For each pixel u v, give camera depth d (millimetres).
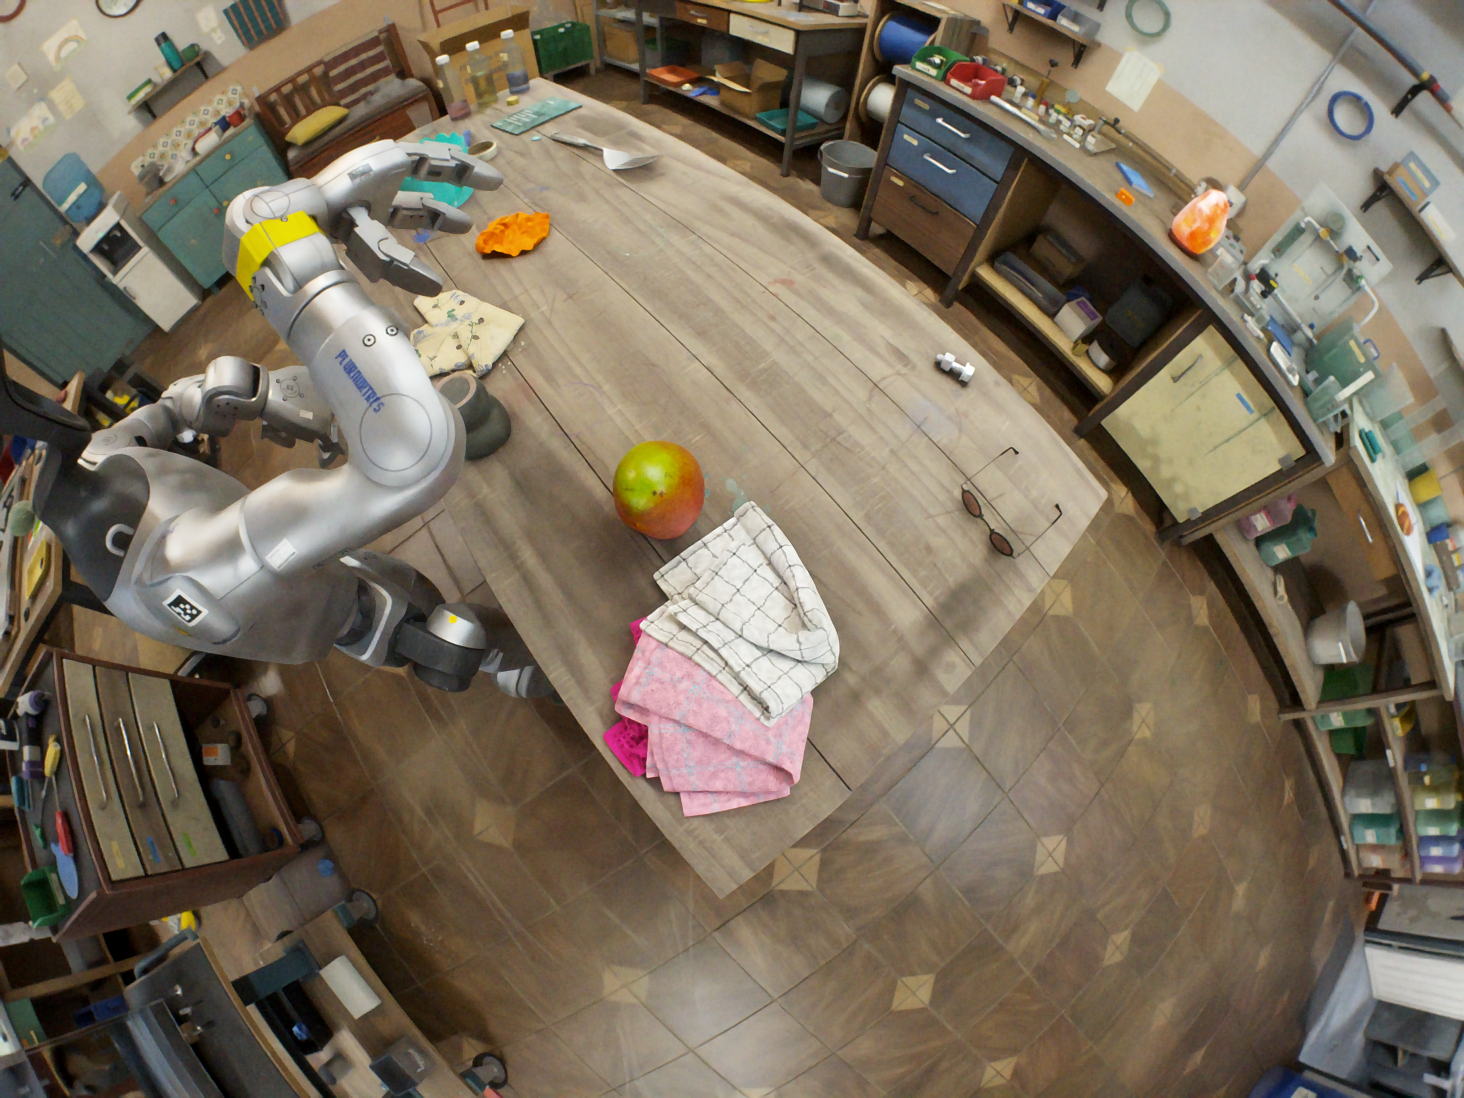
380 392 227
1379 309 491
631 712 488
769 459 624
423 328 701
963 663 538
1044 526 596
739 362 675
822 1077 860
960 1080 812
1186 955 853
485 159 891
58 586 500
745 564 551
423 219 330
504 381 667
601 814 1146
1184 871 982
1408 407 504
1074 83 1017
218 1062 314
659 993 973
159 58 754
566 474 617
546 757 1193
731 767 470
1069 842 1075
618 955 1012
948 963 977
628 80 2486
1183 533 1280
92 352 1554
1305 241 590
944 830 1118
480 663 649
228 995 392
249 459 1501
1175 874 984
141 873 423
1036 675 1254
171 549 188
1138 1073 682
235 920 917
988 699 1236
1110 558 1374
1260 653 1229
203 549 197
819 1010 948
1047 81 954
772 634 494
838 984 976
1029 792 1139
